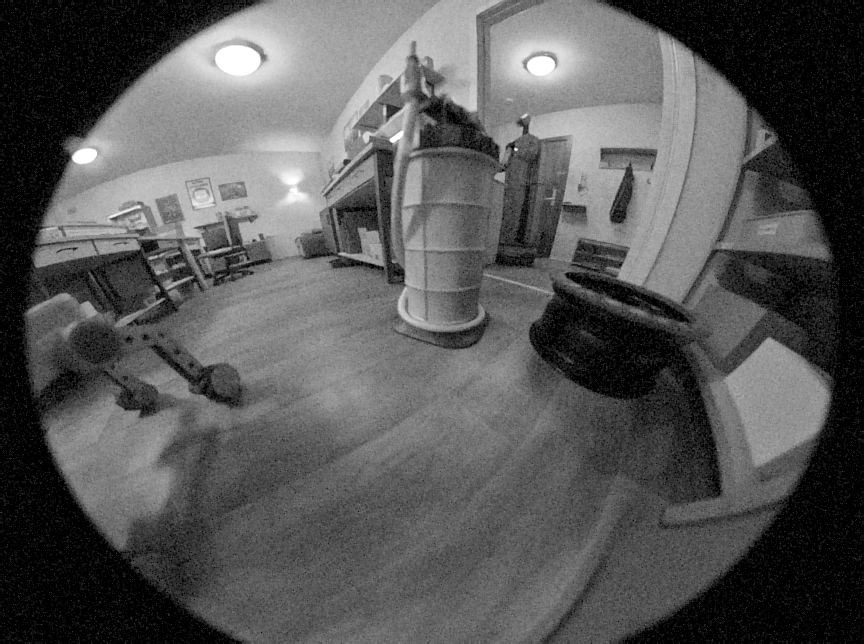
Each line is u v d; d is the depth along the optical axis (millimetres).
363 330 608
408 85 156
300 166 2425
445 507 185
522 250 1574
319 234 2409
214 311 802
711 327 191
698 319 223
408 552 128
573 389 367
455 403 356
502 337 570
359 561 111
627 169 1088
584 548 102
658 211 374
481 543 137
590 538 112
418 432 298
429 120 230
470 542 139
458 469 237
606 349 318
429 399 366
